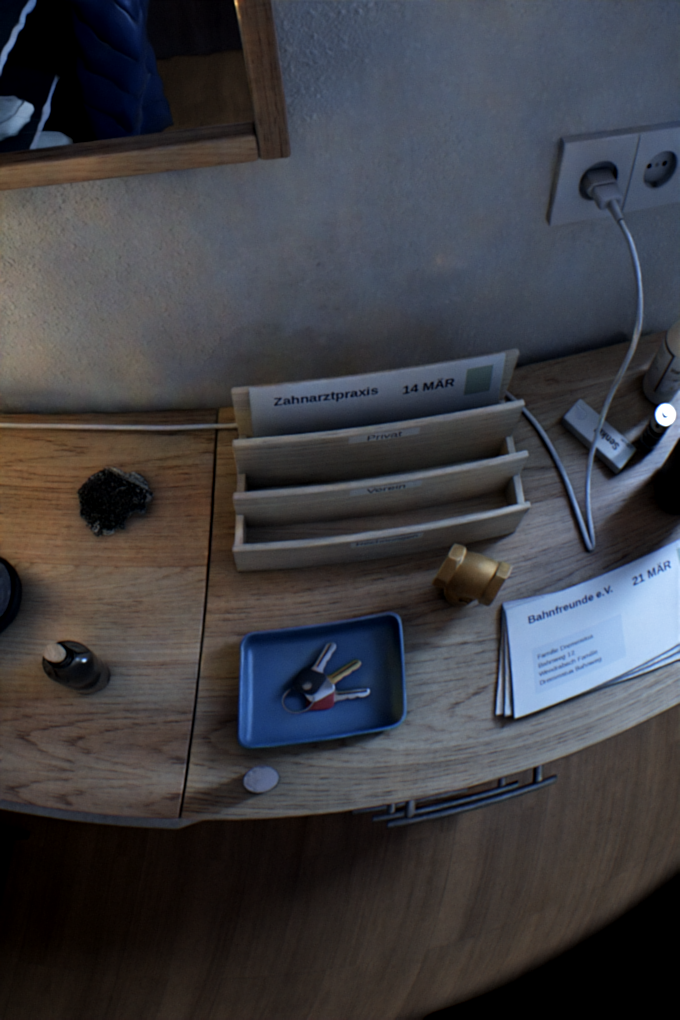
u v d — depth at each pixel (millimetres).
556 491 467
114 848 748
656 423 430
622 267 513
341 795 313
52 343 656
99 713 431
